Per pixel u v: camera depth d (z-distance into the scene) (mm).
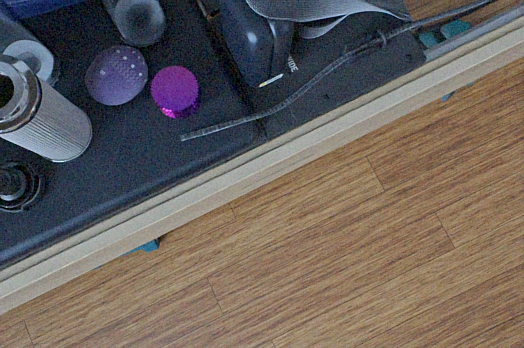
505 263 1067
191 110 576
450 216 1084
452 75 656
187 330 1038
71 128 519
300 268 1062
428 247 1072
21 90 426
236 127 590
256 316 1043
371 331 1040
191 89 560
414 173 1100
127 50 550
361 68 631
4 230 566
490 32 674
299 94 617
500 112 1126
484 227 1080
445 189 1094
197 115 591
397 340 1038
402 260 1066
